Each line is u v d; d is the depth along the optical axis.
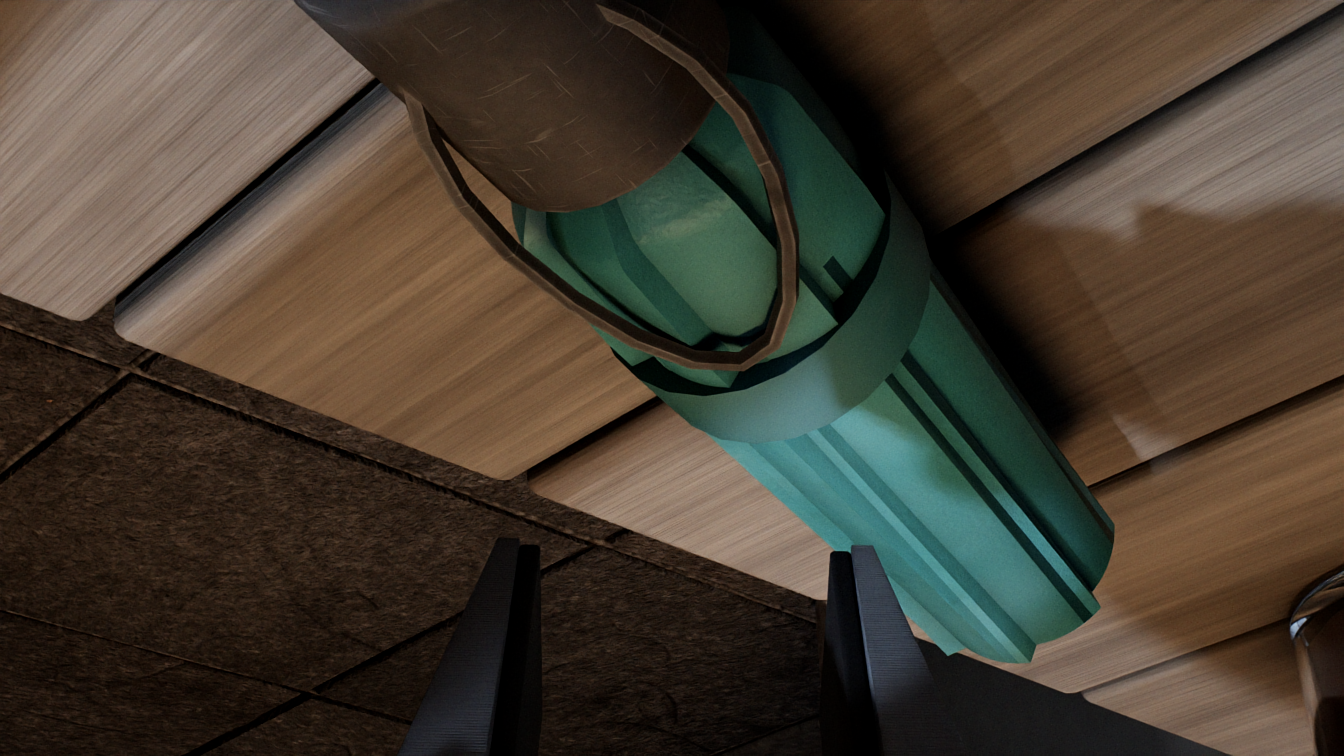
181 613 1.825
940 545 0.350
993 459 0.343
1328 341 0.391
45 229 0.346
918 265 0.305
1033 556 0.364
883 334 0.299
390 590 1.792
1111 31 0.307
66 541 1.685
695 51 0.246
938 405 0.322
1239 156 0.336
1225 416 0.418
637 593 1.812
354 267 0.359
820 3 0.299
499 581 0.176
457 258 0.358
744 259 0.274
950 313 0.319
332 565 1.742
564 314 0.375
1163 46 0.310
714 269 0.275
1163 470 0.441
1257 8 0.303
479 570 1.759
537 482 0.439
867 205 0.291
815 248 0.285
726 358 0.286
